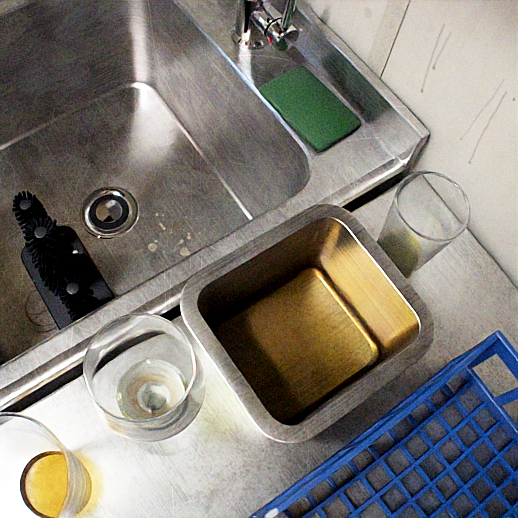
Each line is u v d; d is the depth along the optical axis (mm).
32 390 518
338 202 627
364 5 587
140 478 498
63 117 931
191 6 732
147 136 929
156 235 859
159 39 844
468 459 525
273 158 730
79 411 517
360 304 554
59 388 524
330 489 509
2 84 801
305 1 671
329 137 652
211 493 499
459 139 577
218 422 525
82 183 883
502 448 532
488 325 589
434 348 573
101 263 833
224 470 508
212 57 729
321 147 646
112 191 881
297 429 432
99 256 837
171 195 888
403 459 525
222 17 728
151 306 560
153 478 499
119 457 504
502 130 518
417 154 639
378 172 647
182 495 495
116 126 932
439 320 586
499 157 540
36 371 524
